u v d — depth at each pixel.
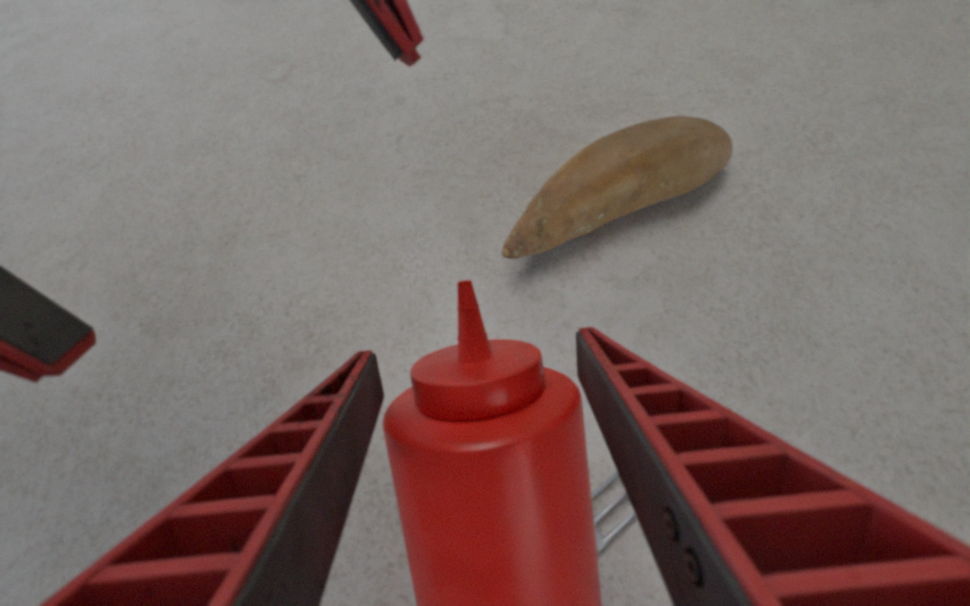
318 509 0.074
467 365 0.116
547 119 0.383
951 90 0.369
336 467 0.084
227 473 0.076
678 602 0.063
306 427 0.086
